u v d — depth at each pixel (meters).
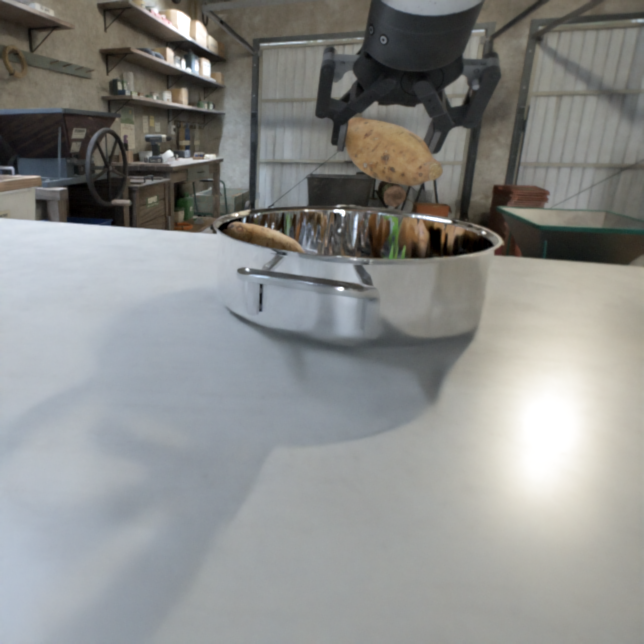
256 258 0.363
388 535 0.184
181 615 0.153
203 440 0.242
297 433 0.247
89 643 0.145
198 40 4.436
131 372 0.312
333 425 0.254
